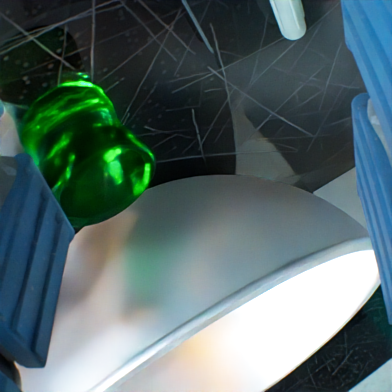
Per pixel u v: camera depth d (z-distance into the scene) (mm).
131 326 156
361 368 508
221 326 303
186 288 158
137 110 184
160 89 183
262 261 163
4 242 76
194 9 164
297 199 194
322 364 516
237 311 301
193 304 155
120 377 148
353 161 318
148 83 177
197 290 157
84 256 182
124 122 185
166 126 199
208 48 175
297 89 228
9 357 80
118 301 161
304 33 187
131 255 171
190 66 182
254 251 166
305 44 208
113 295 163
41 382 167
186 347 301
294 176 288
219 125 217
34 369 172
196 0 161
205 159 229
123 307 160
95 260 177
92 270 174
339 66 233
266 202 186
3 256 75
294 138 258
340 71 237
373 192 71
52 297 86
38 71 148
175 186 202
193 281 159
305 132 260
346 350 519
